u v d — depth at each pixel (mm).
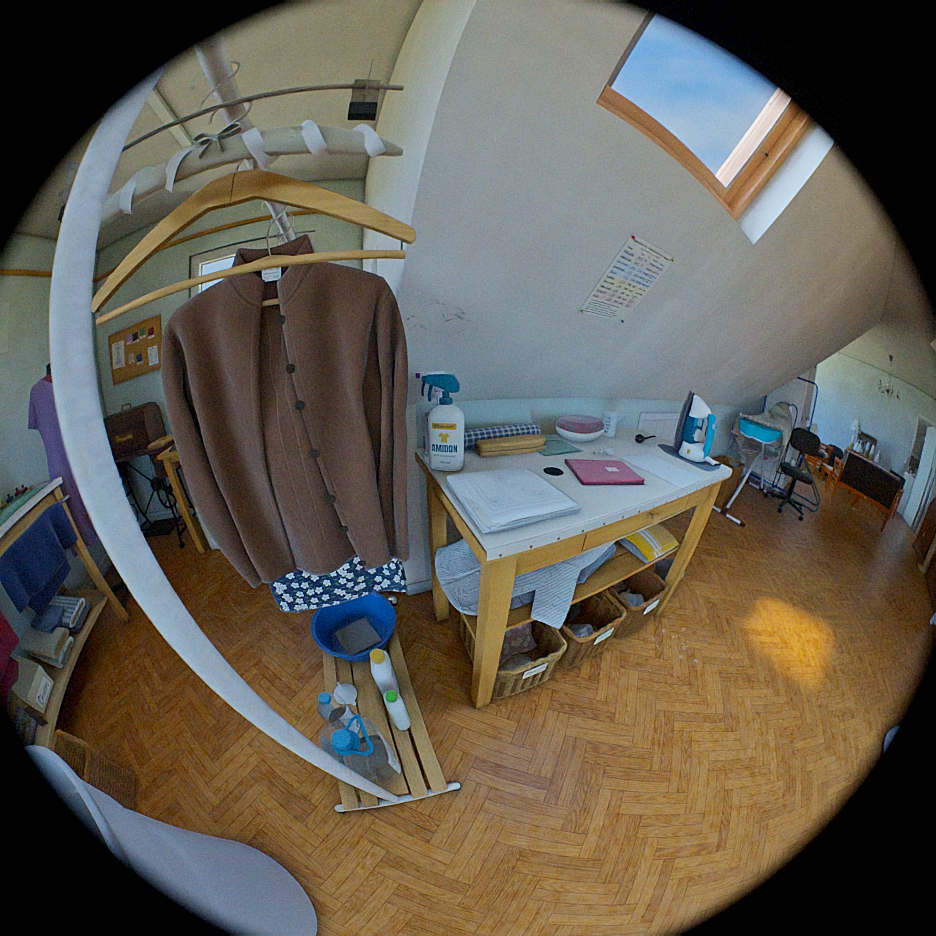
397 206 512
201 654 121
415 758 636
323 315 437
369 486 584
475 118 235
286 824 375
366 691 846
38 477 535
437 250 498
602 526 593
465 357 859
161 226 138
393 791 527
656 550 950
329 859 301
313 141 127
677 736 608
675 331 879
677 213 400
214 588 1276
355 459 565
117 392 1268
